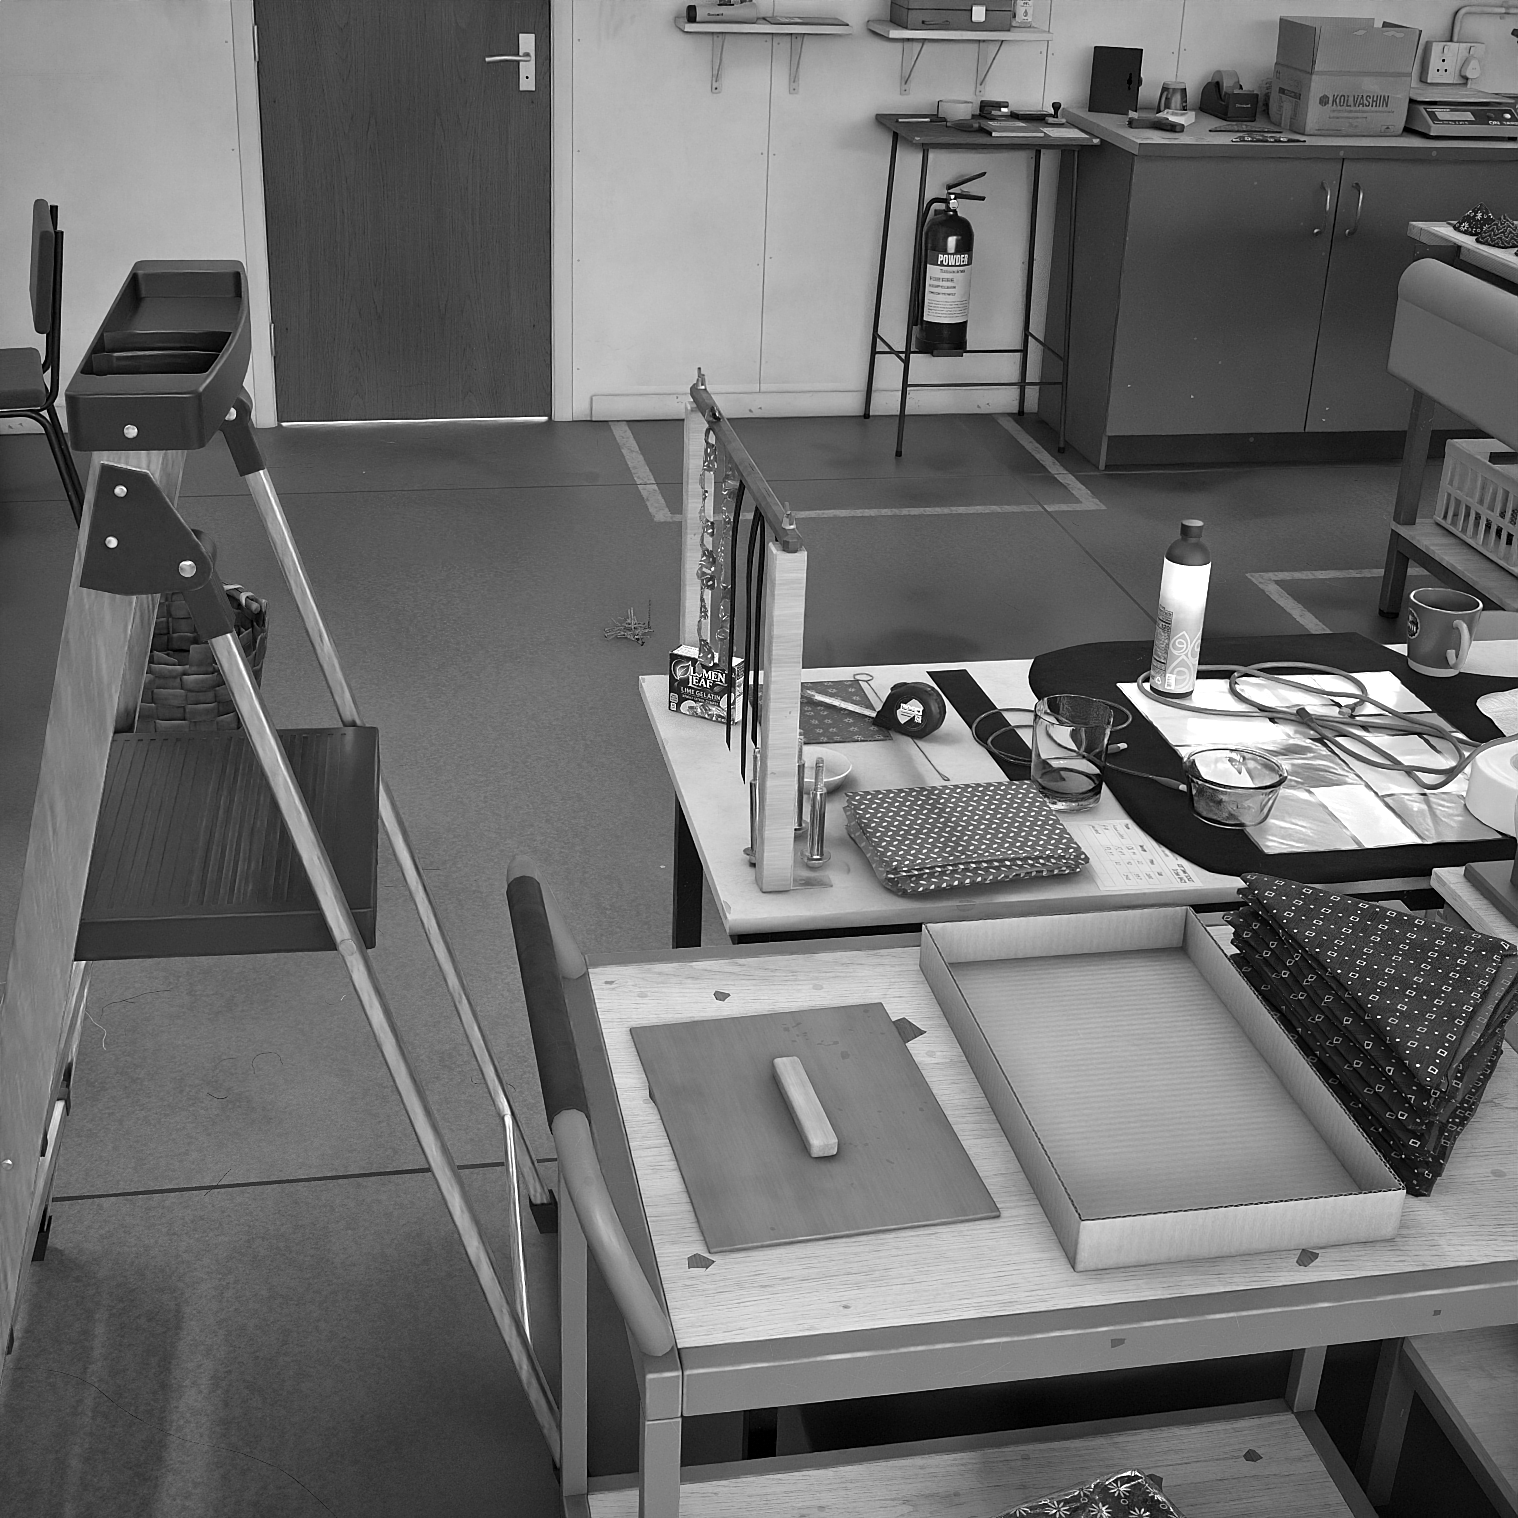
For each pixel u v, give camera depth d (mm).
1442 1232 1555
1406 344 4403
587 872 3666
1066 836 2094
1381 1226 1536
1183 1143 1640
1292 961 1762
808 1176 1586
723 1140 1624
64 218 5672
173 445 1766
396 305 5956
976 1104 1688
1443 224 4607
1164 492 5751
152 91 5578
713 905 3575
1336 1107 1626
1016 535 5378
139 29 5507
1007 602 4938
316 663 4466
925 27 5669
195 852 2124
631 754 4109
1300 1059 1685
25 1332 2548
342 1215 2779
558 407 6155
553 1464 2321
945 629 4768
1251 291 5757
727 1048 1742
